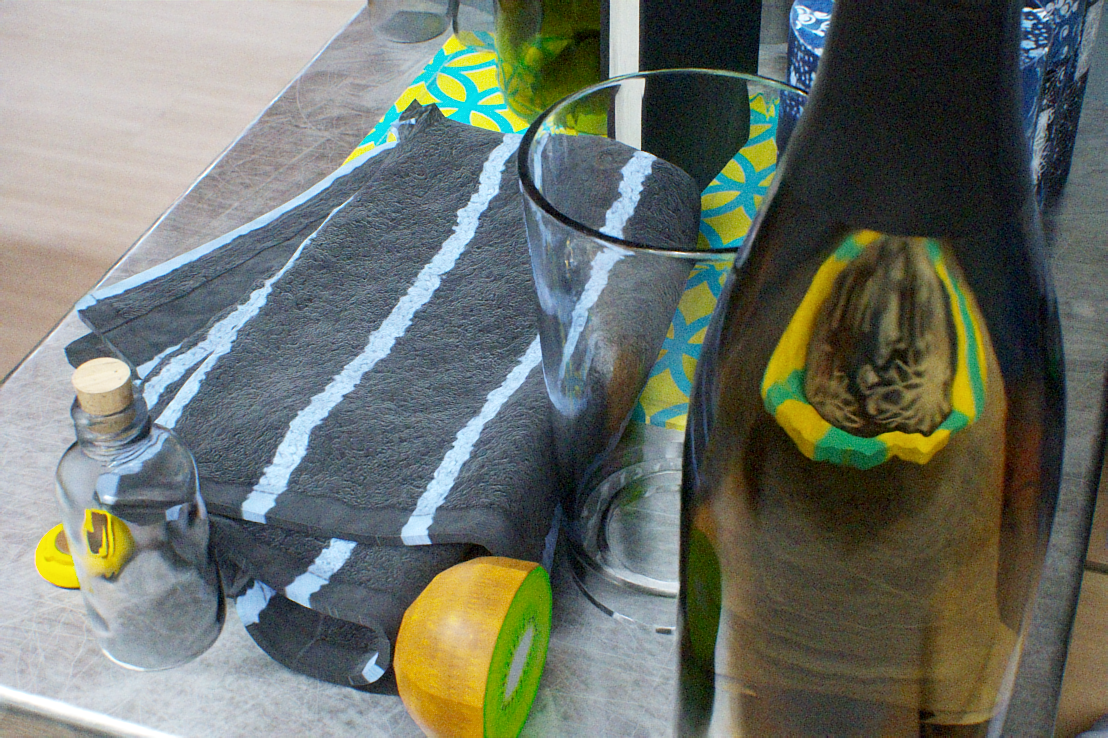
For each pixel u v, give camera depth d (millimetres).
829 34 336
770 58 791
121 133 2606
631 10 604
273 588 503
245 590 509
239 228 677
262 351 578
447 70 782
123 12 2915
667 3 611
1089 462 574
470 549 541
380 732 491
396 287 599
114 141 2589
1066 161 692
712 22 650
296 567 505
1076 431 586
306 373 565
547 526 520
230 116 2639
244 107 2660
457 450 524
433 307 590
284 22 2875
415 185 638
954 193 334
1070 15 565
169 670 510
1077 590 533
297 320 589
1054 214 688
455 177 638
